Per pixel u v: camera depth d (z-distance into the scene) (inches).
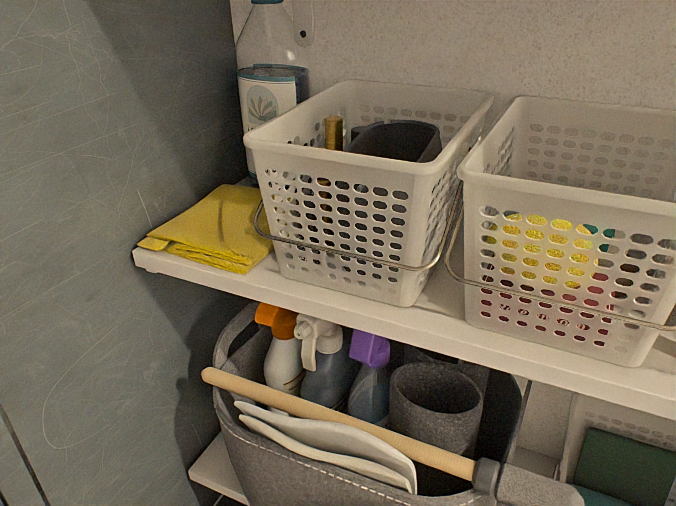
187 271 20.60
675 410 14.47
